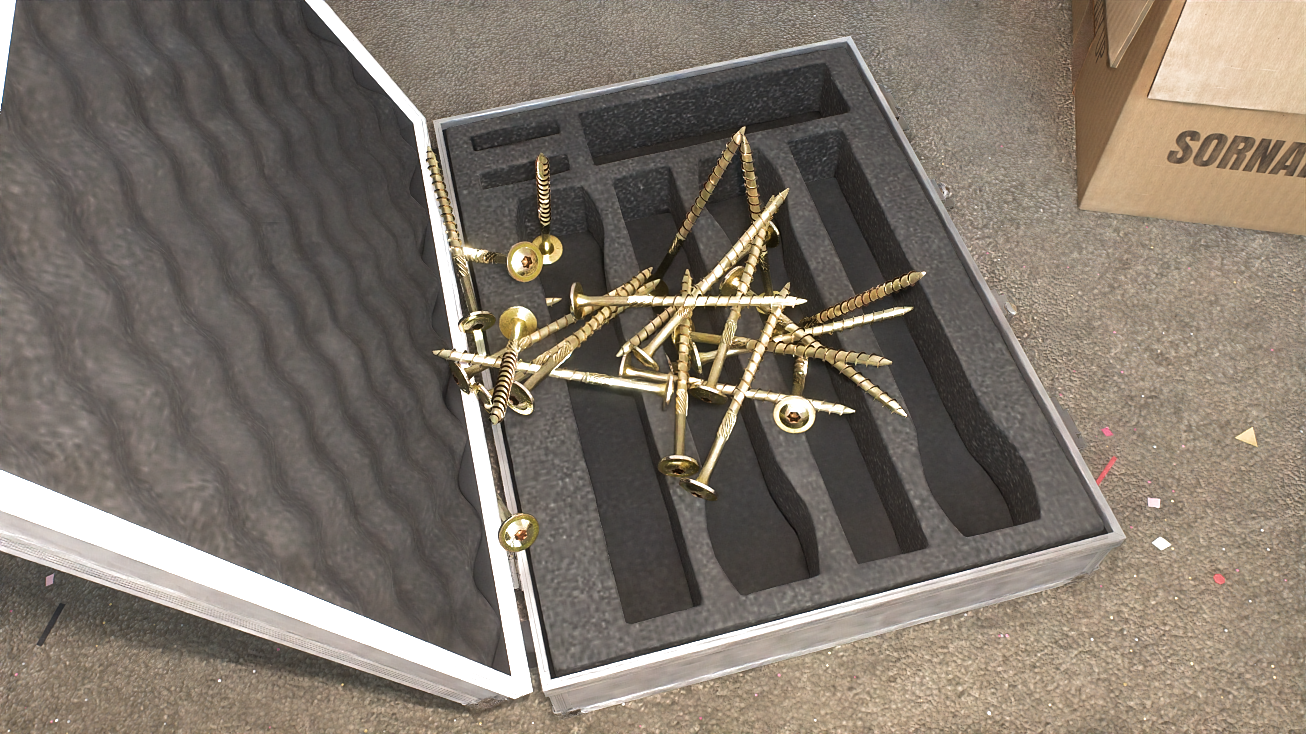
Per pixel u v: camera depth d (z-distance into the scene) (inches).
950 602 21.30
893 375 24.98
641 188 27.02
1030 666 21.42
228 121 18.33
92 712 21.63
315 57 23.33
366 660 16.04
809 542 21.75
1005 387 22.56
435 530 19.41
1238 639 21.57
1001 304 23.76
